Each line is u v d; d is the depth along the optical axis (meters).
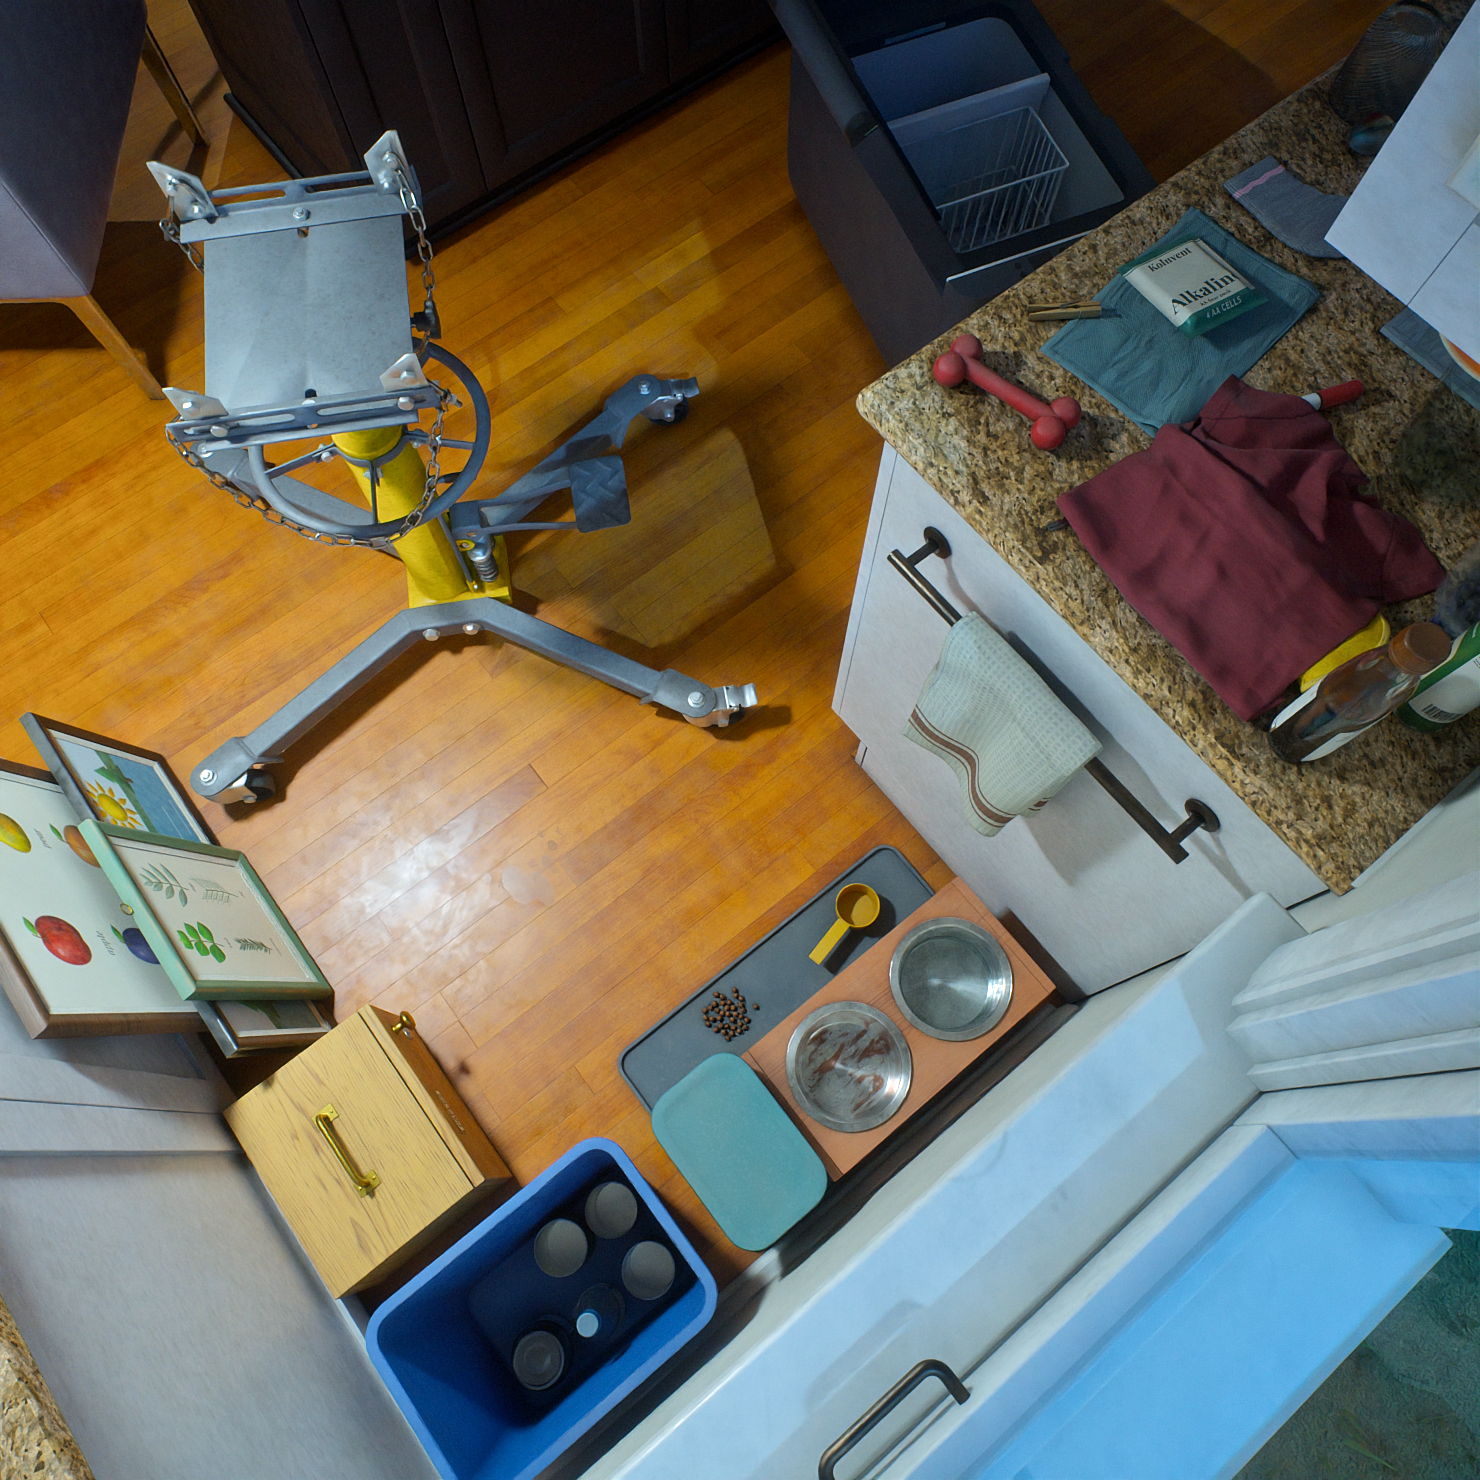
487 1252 1.496
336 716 1.981
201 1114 1.516
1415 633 0.820
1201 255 1.154
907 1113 1.558
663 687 1.884
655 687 1.889
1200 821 1.098
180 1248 1.245
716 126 2.452
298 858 1.894
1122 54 2.522
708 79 2.490
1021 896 1.681
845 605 2.053
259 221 1.400
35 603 2.059
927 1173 1.361
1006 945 1.637
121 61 2.039
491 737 1.967
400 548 1.805
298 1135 1.544
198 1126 1.482
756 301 2.290
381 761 1.952
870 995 1.613
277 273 1.376
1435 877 0.775
